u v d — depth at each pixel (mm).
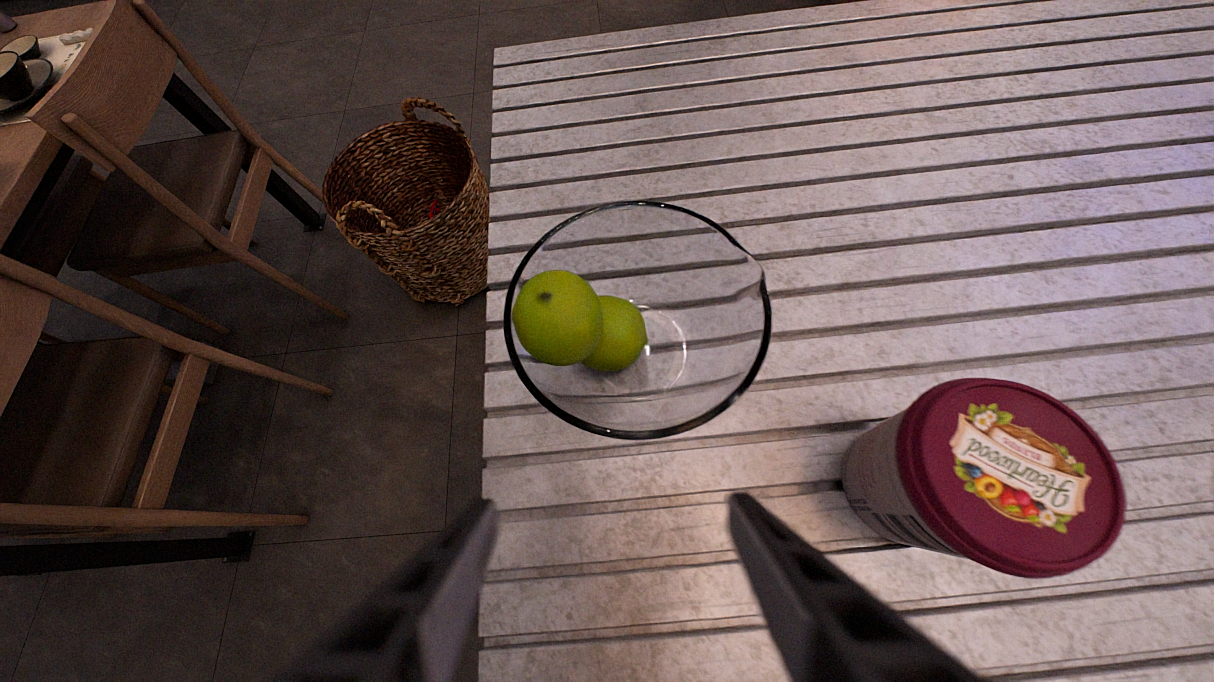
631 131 503
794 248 423
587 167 486
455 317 1386
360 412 1282
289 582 1109
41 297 669
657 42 566
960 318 393
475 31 1994
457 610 69
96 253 1019
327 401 1305
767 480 340
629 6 1978
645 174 475
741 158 479
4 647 1095
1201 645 277
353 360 1354
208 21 2230
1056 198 423
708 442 367
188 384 924
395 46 1998
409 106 1147
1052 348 364
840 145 473
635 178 474
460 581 71
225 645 1061
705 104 512
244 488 1217
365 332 1391
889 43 531
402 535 1134
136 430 837
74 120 713
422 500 1166
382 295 1443
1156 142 443
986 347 368
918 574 307
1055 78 487
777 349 383
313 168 1714
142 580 1138
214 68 2052
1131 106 462
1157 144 446
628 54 560
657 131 500
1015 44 514
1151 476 319
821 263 414
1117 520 212
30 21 943
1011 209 422
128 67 814
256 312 1457
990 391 245
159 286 1537
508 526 342
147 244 1015
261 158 1185
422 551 74
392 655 51
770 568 69
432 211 1448
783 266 416
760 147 478
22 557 714
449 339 1356
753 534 78
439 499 1164
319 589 1097
